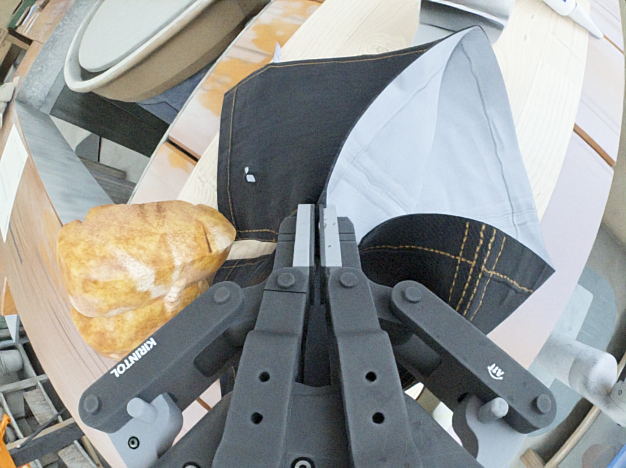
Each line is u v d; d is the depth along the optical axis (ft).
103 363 0.635
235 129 0.530
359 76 0.488
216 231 0.458
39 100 1.459
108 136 2.452
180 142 0.611
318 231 0.348
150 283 0.314
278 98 0.489
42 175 0.851
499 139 0.432
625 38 0.567
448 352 0.187
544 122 0.415
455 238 0.293
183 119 0.614
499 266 0.268
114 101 2.257
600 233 2.115
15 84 1.232
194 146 0.596
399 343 0.253
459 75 0.430
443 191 0.446
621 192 1.541
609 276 2.035
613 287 2.002
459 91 0.441
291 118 0.476
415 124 0.374
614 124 0.359
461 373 0.182
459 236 0.288
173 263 0.340
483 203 0.437
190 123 0.607
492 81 0.399
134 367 0.175
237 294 0.237
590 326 1.356
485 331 0.294
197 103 0.608
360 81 0.485
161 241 0.358
